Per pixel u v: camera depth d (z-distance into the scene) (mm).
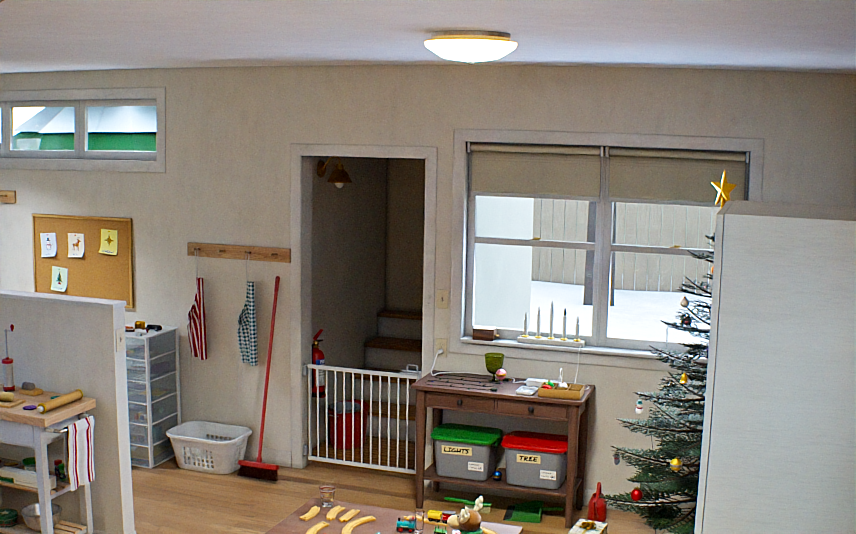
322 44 4598
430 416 6562
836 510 2462
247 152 6758
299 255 6721
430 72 6297
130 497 5430
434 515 4784
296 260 6730
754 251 2457
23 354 5449
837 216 2483
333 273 7520
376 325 8372
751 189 5770
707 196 5907
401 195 8374
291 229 6714
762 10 2733
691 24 3234
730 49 4221
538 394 5909
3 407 5023
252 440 7012
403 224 8398
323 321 7406
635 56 4948
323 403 7485
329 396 7579
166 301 7098
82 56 5412
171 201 6989
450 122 6295
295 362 6823
